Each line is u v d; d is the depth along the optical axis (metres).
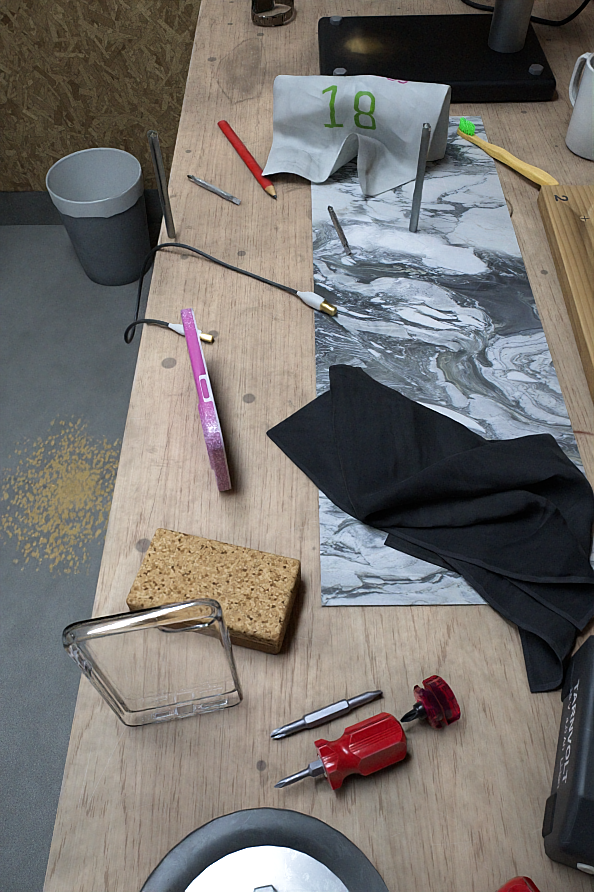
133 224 1.929
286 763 0.450
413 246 0.746
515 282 0.710
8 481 1.667
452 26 0.986
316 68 0.979
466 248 0.743
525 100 0.914
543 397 0.621
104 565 0.535
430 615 0.507
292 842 0.407
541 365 0.644
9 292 2.059
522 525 0.532
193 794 0.440
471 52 0.940
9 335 1.954
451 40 0.961
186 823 0.431
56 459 1.702
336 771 0.423
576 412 0.614
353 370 0.625
